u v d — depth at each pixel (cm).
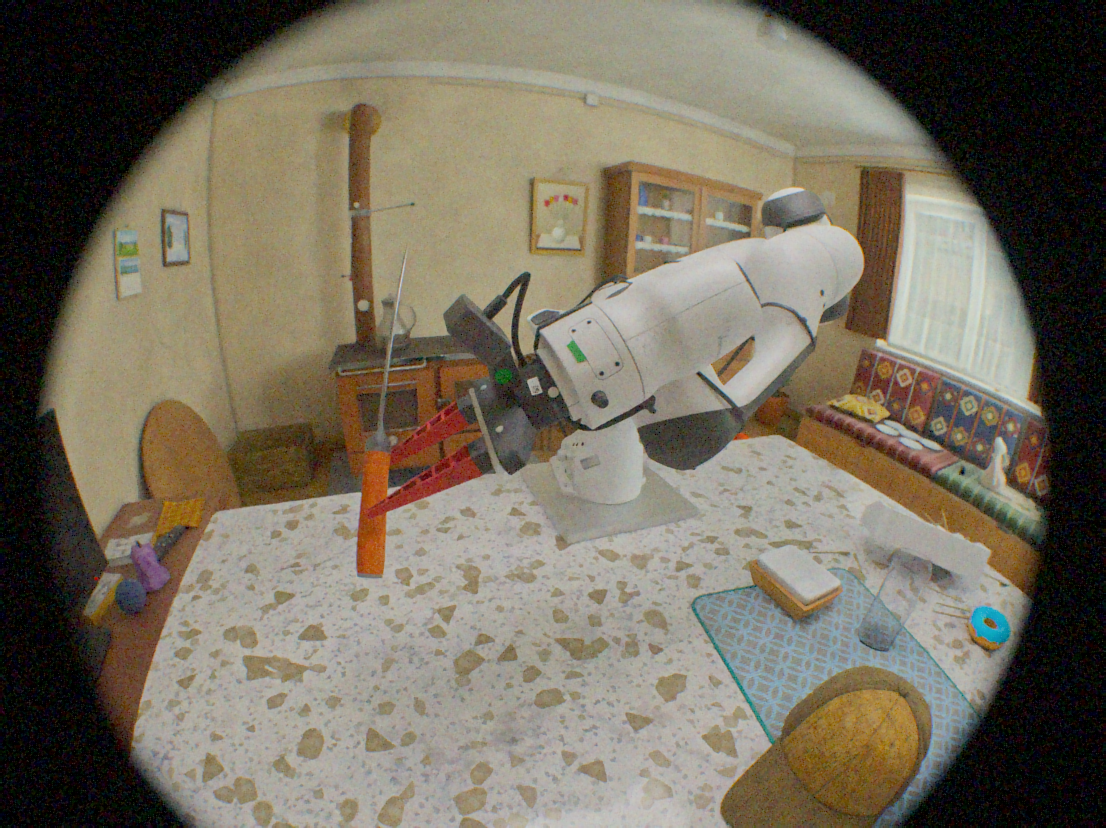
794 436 310.6
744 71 179.3
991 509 163.2
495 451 30.0
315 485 247.6
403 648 52.1
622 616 58.7
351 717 42.1
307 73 174.9
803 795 30.3
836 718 31.3
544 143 249.0
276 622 53.4
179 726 35.3
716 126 275.5
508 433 30.6
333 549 69.3
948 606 54.6
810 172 298.9
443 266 265.0
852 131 218.5
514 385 32.5
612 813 34.0
